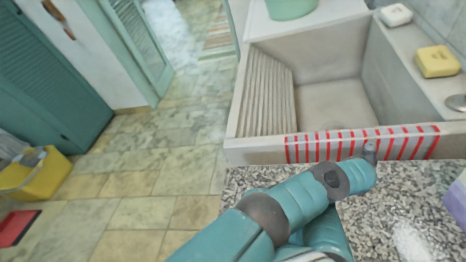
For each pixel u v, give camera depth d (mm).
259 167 539
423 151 551
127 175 1914
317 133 590
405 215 404
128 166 1985
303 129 981
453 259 358
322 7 1154
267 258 70
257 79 913
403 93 704
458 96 558
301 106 1081
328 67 1101
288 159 635
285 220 81
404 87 696
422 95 611
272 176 513
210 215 1475
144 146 2116
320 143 579
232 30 1749
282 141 602
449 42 666
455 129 513
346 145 570
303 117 1029
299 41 1026
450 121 529
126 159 2054
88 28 1916
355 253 382
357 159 108
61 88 2068
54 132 2025
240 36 1787
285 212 83
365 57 1015
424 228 387
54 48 2051
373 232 396
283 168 520
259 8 1374
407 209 409
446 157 566
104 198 1809
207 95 2435
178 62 3166
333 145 575
